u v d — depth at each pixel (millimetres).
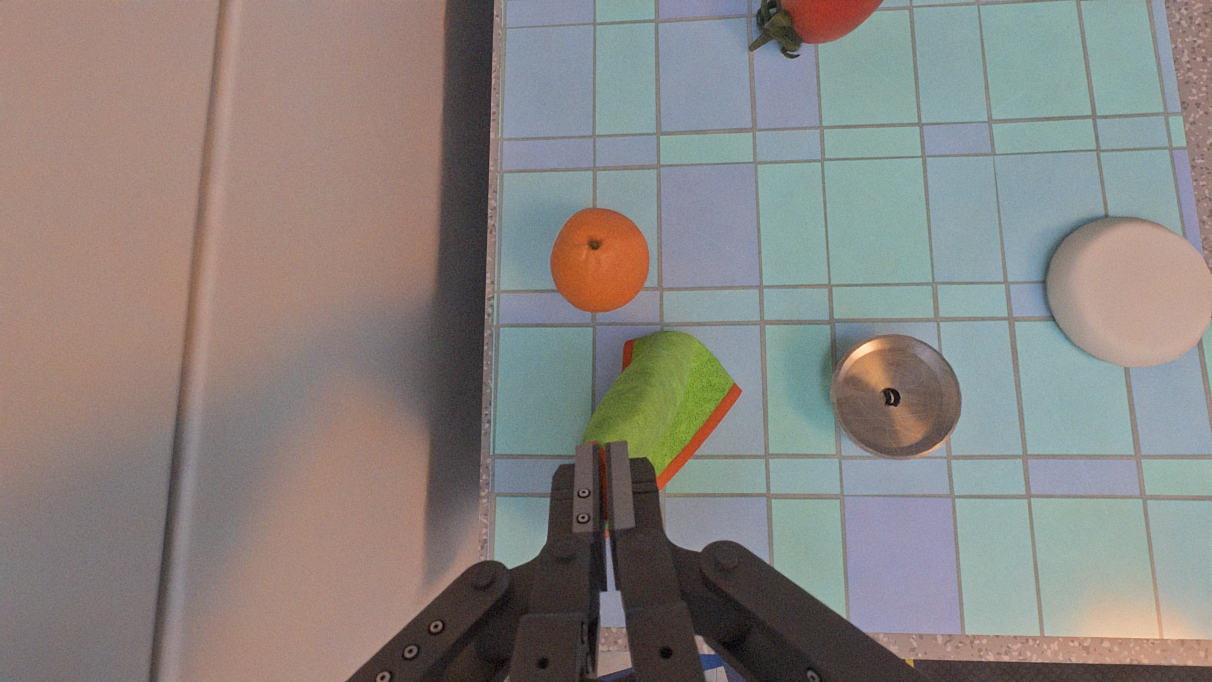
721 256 364
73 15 160
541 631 115
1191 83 359
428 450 407
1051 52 368
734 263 363
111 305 170
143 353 181
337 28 295
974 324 347
